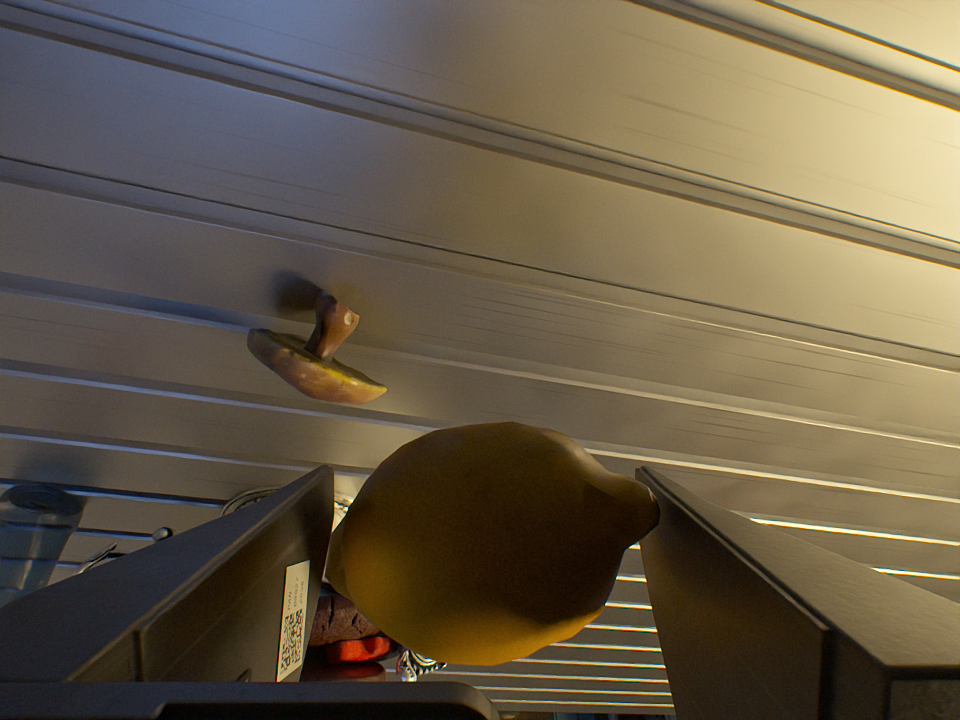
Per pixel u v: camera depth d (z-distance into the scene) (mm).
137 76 172
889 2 166
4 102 176
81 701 52
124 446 307
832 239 226
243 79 177
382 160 195
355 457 321
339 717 53
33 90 174
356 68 173
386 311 244
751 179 206
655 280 238
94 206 203
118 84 174
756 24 180
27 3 168
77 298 234
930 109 190
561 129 190
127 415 286
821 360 278
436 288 236
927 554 447
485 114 185
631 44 172
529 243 222
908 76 194
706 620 96
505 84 179
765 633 78
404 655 359
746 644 83
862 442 331
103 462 314
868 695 60
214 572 81
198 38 166
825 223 229
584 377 287
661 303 254
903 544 432
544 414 300
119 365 261
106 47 168
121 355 256
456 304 243
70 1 158
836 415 324
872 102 187
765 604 78
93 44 167
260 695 53
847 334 283
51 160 190
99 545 382
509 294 240
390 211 209
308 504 116
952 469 356
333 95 186
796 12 168
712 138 194
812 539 420
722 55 175
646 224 218
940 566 465
